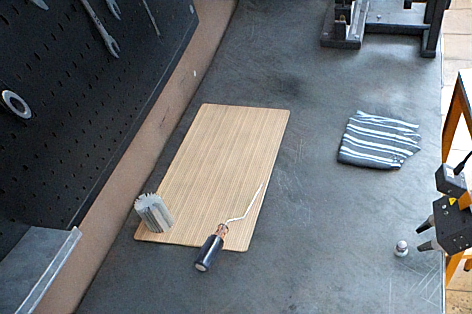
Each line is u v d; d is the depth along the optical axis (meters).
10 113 0.504
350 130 0.846
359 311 0.631
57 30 0.578
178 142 0.844
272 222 0.729
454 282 1.715
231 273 0.668
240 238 0.703
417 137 0.850
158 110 0.815
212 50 1.033
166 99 0.841
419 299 0.643
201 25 0.970
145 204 0.664
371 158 0.799
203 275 0.666
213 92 0.939
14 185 0.511
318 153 0.828
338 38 1.020
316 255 0.690
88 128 0.612
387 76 0.977
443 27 2.846
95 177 0.633
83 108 0.603
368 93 0.939
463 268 1.744
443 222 0.609
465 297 1.675
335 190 0.772
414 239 0.709
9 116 0.510
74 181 0.592
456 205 0.607
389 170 0.802
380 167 0.793
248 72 0.984
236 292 0.649
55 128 0.560
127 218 0.753
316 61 1.011
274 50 1.037
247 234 0.708
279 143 0.837
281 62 1.008
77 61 0.598
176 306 0.634
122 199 0.731
